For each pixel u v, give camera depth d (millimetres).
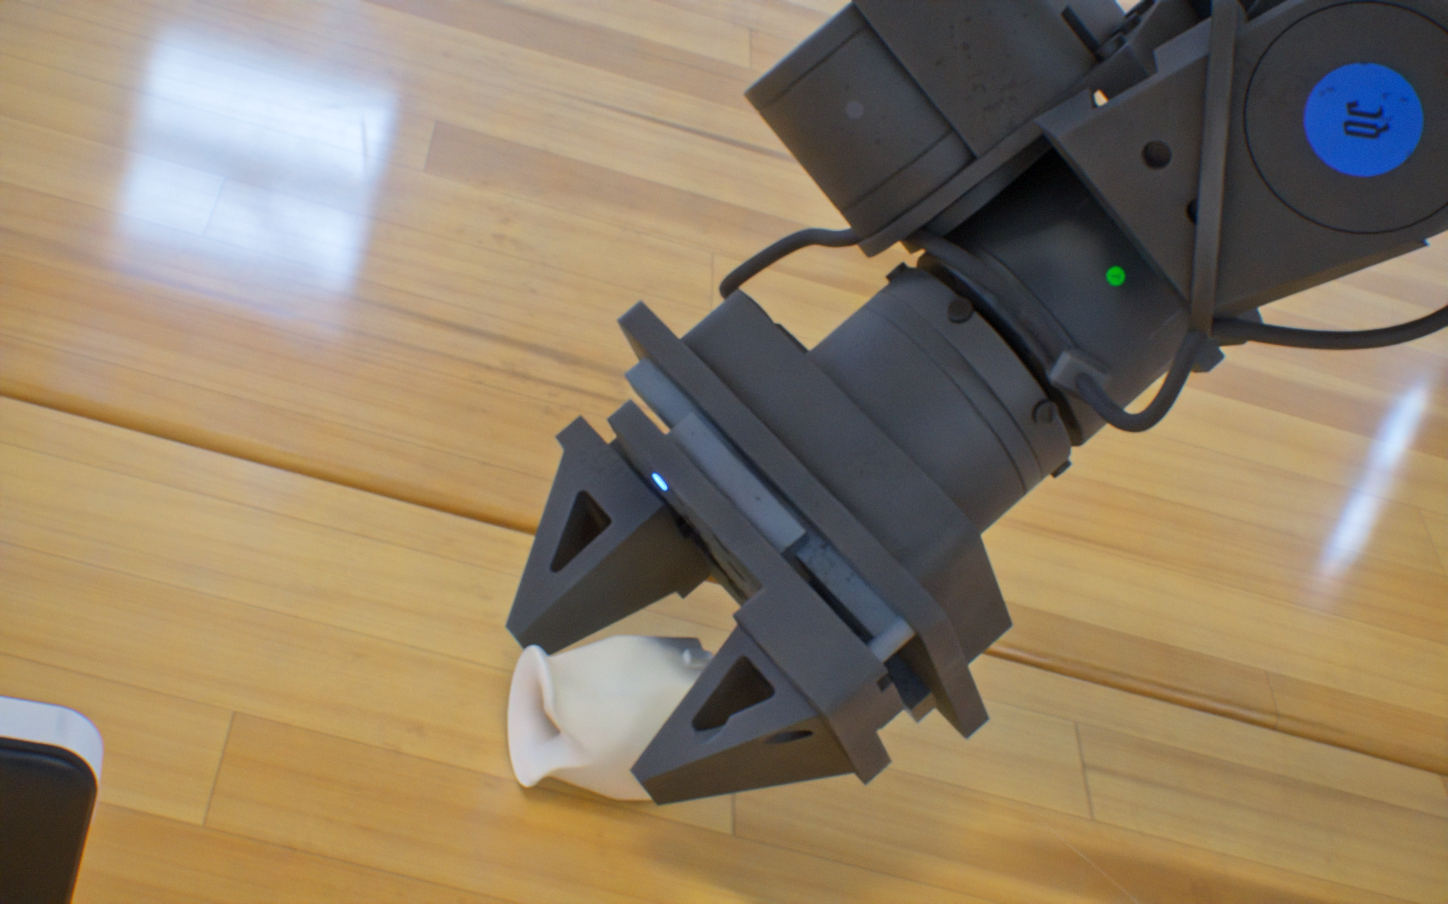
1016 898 648
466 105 939
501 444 754
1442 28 545
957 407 604
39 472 675
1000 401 606
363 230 837
